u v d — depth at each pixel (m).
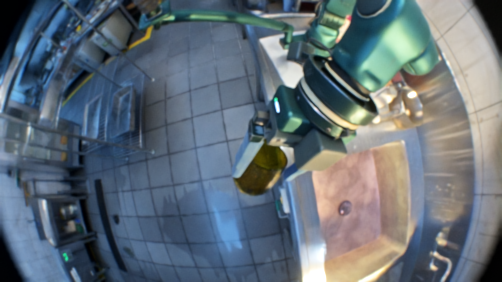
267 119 0.136
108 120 1.472
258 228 1.226
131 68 1.560
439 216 0.262
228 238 1.224
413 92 0.369
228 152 1.328
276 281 1.131
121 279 1.152
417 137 0.423
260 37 0.512
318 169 0.128
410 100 0.407
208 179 1.305
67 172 1.284
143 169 1.351
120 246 1.237
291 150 0.449
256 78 0.987
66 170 1.162
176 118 1.400
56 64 0.933
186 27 1.591
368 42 0.056
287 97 0.111
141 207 1.298
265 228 1.223
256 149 0.157
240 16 0.246
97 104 0.806
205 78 1.442
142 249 1.229
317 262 0.392
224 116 1.374
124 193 1.328
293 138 0.124
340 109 0.082
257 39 0.488
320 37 0.336
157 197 1.305
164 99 1.440
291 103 0.108
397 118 0.406
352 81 0.079
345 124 0.092
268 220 1.232
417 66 0.054
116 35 1.256
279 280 1.132
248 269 1.168
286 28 0.323
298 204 0.405
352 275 0.414
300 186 0.433
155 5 0.139
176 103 1.423
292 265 1.152
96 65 1.466
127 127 1.208
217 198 1.279
